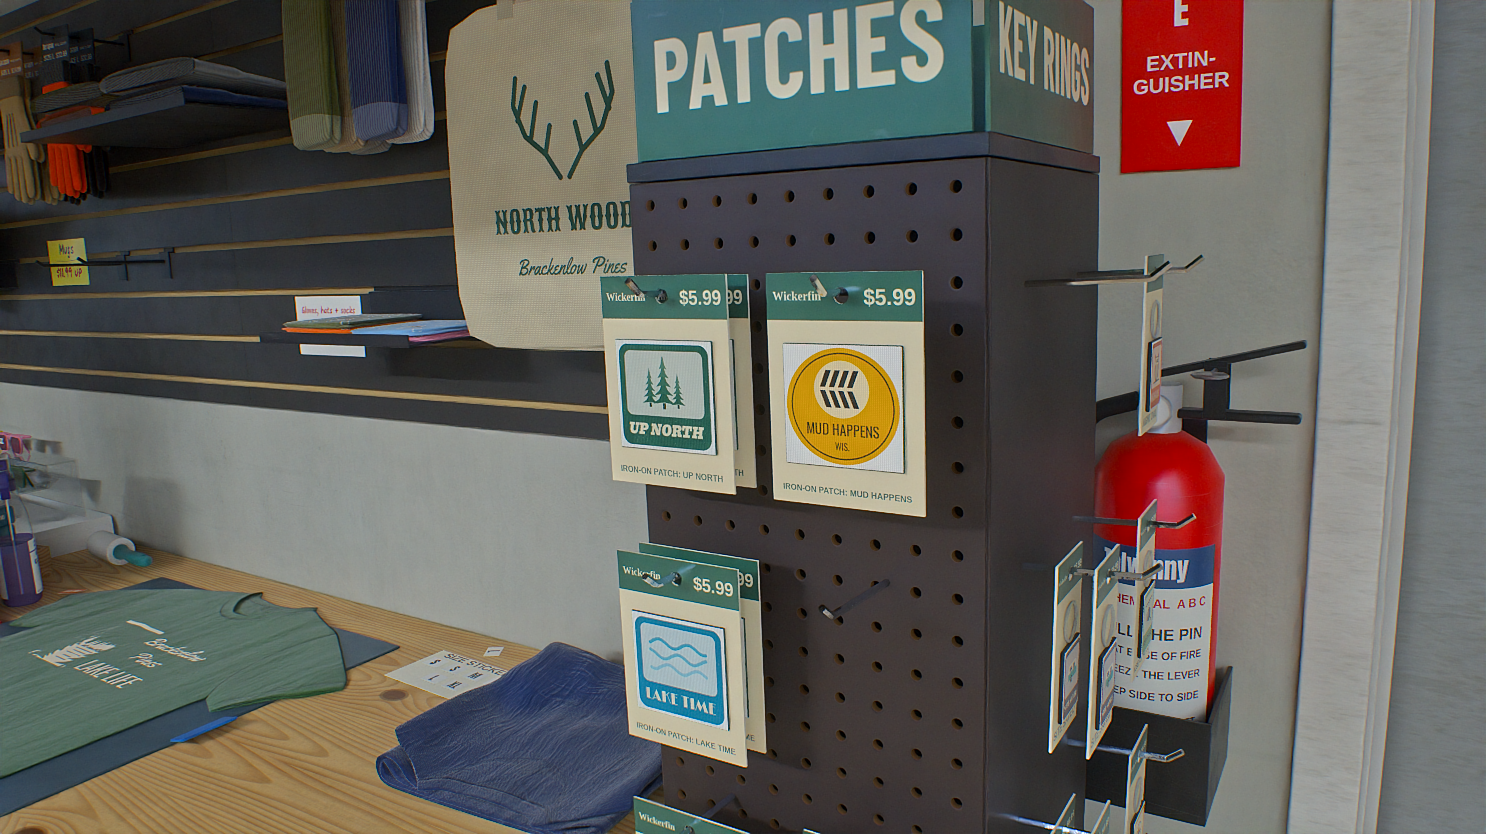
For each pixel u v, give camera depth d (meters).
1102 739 0.861
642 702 0.643
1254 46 0.835
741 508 0.642
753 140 0.597
